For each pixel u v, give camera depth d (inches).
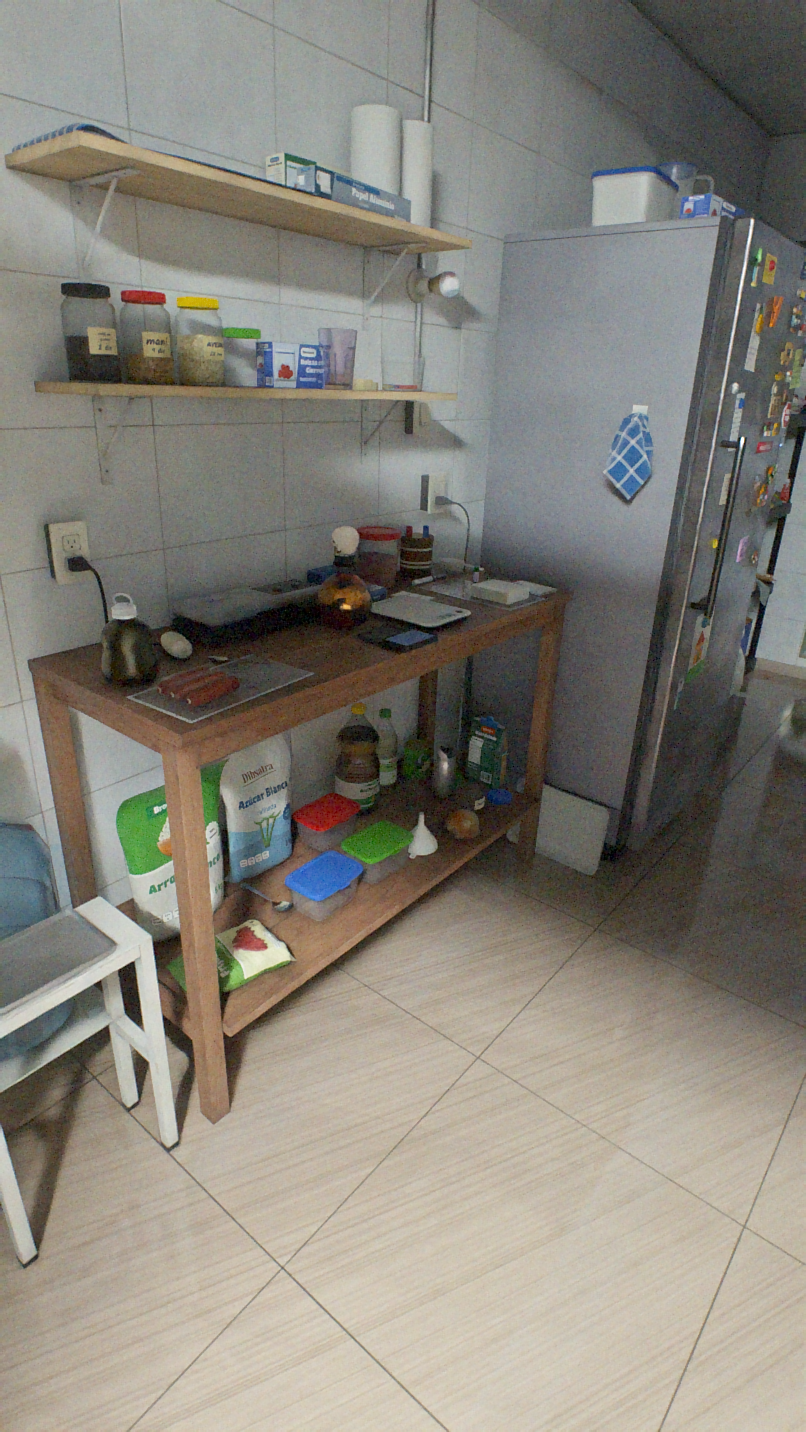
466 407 91.04
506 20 77.83
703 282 70.09
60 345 53.01
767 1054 69.64
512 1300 49.83
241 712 49.88
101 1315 48.00
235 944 63.52
